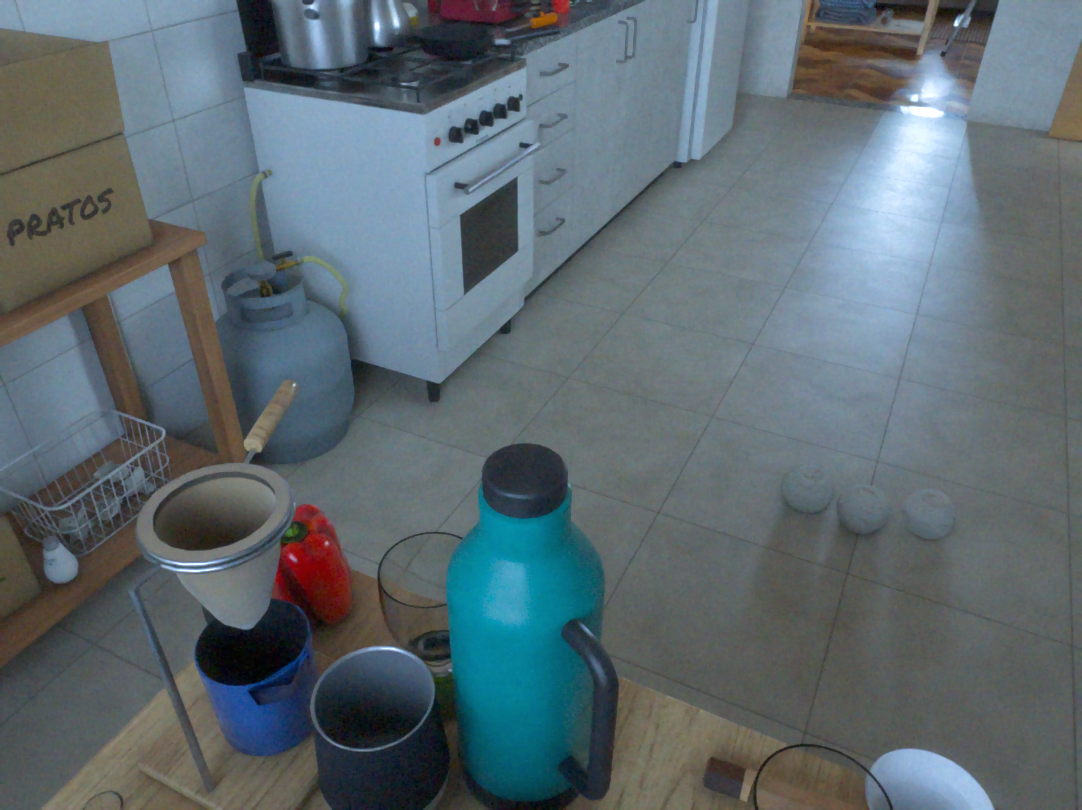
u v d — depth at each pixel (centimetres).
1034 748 154.5
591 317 286.9
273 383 204.0
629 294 300.8
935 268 318.9
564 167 282.7
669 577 189.0
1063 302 296.8
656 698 74.5
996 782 149.1
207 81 207.0
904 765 58.8
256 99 213.4
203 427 234.8
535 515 51.3
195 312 172.2
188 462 200.2
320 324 212.3
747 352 268.5
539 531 51.7
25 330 138.4
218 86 210.5
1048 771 150.8
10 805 145.1
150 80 192.6
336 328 215.9
